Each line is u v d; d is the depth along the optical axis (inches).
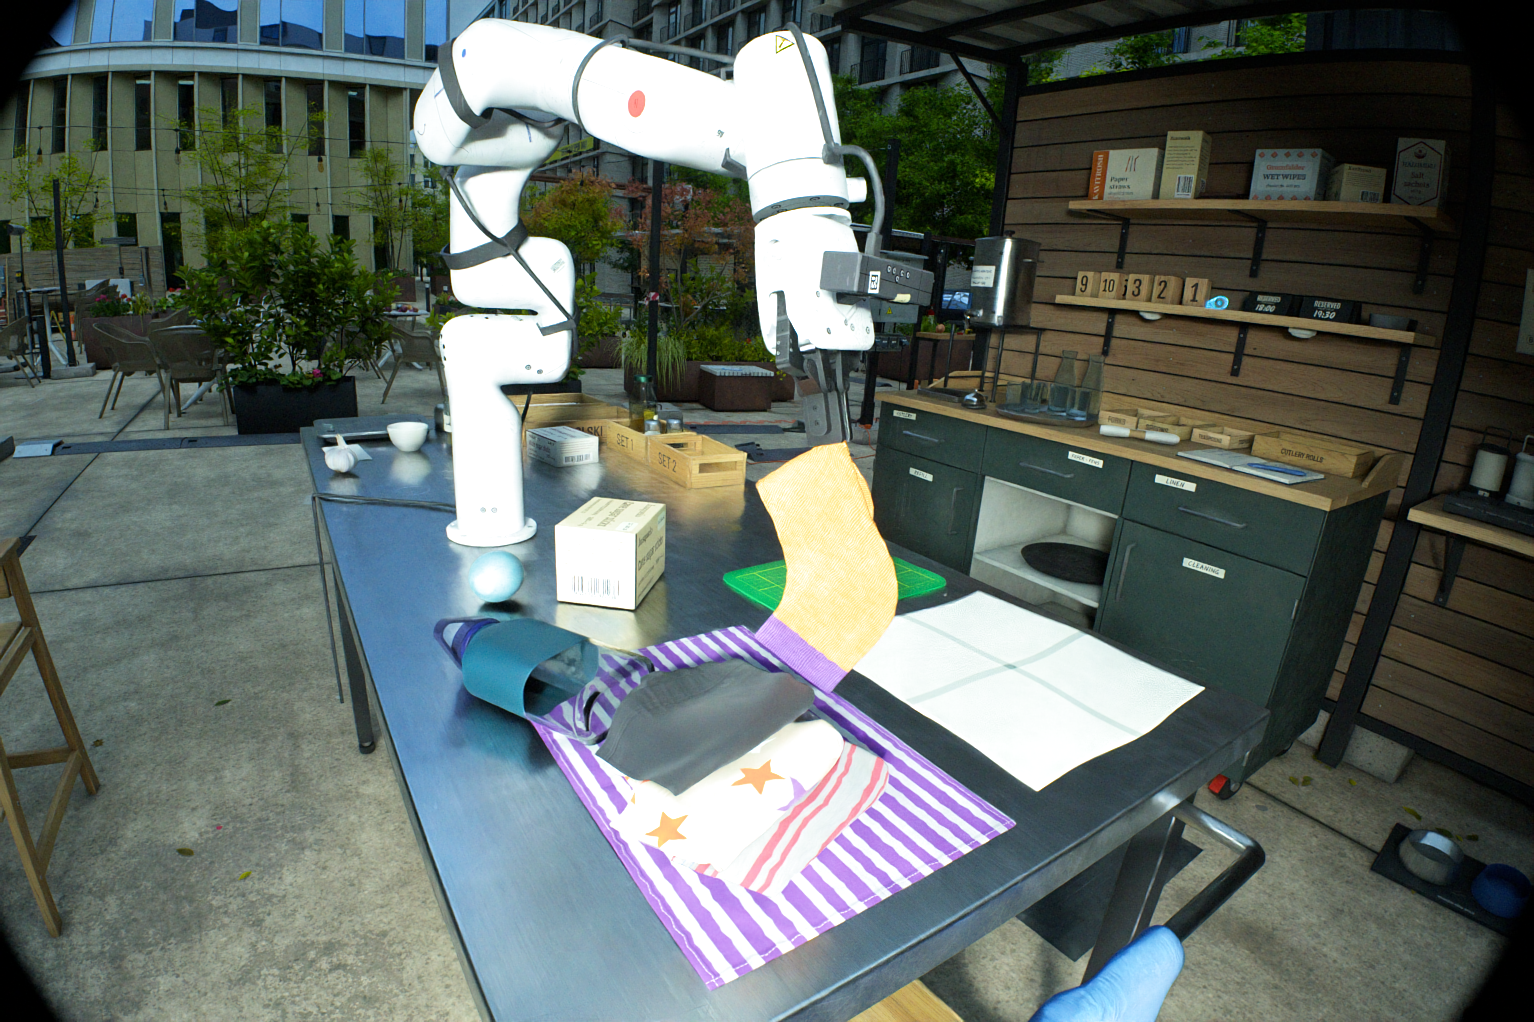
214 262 205.69
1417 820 72.97
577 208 394.10
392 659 28.41
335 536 40.79
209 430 220.15
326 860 62.14
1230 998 52.84
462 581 36.03
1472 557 69.33
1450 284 67.73
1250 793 78.46
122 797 65.76
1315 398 81.79
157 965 48.89
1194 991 53.70
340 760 75.75
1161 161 86.90
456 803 20.90
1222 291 88.46
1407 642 75.61
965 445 96.52
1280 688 69.56
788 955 16.70
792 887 18.69
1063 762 24.49
